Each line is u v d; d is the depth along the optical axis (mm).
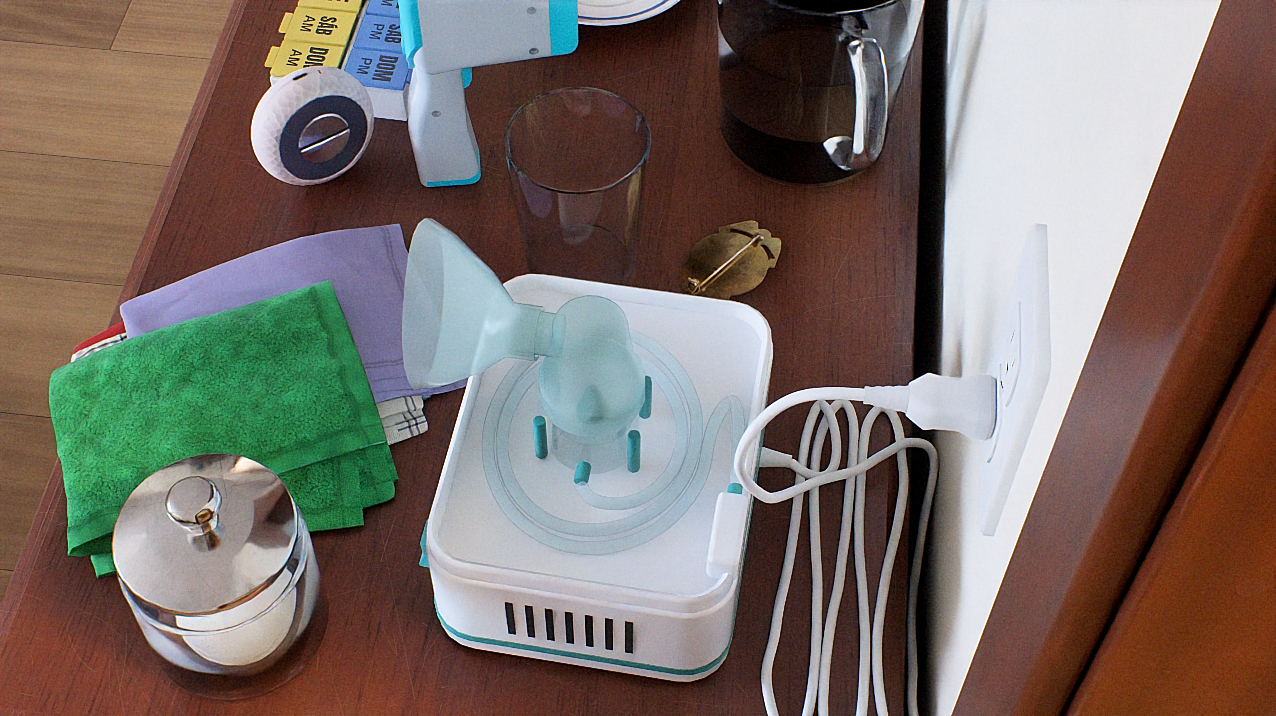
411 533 830
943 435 862
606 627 744
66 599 808
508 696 780
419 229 946
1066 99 599
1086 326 521
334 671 787
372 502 836
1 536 1766
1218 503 383
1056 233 591
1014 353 616
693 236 944
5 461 1821
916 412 649
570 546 742
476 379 786
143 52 2192
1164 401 366
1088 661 471
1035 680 480
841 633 800
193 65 2179
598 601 728
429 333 898
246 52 1028
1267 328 338
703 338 810
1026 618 496
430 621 802
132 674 785
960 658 721
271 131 915
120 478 818
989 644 559
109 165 2075
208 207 954
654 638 745
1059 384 557
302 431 835
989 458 655
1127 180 484
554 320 816
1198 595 417
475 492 758
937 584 825
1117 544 414
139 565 714
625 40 1037
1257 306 336
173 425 830
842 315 912
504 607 746
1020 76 718
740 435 777
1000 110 771
